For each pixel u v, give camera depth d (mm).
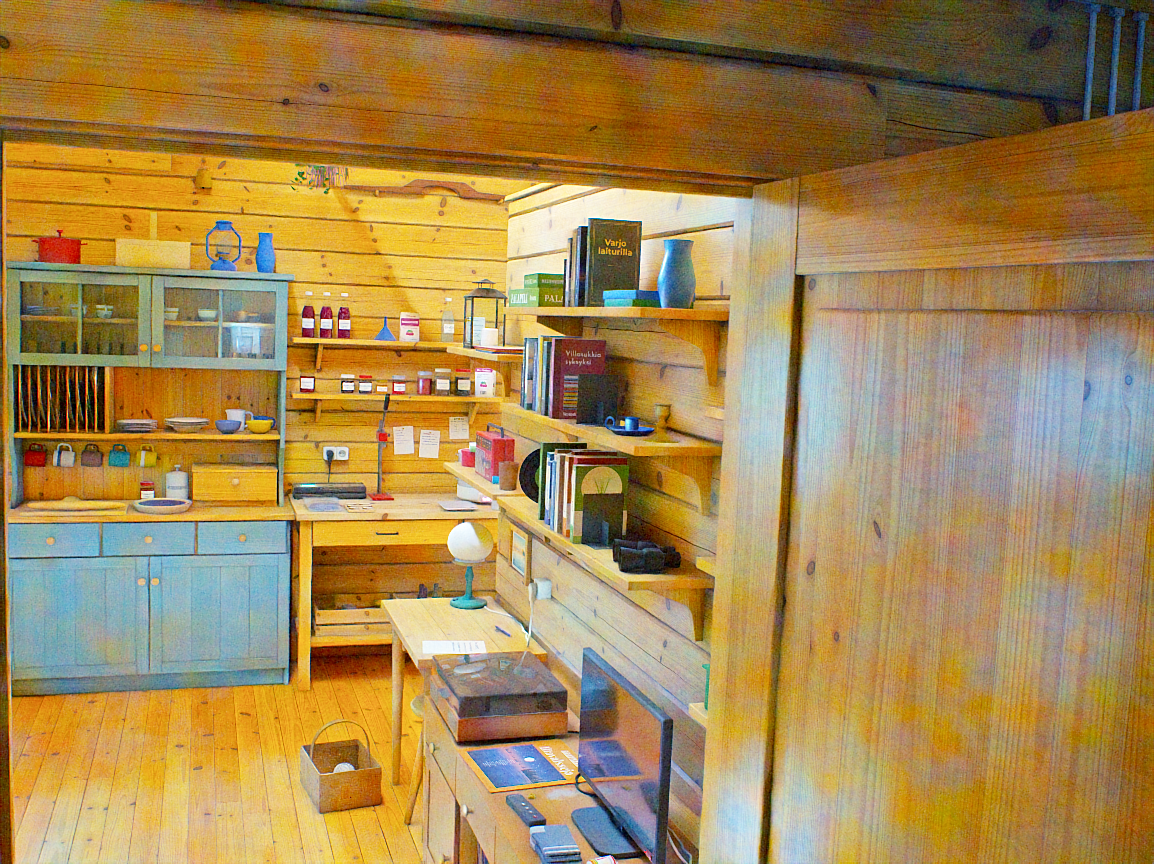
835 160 1349
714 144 1300
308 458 6004
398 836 4043
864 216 1103
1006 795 918
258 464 5830
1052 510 873
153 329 5398
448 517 5650
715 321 2616
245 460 5879
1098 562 829
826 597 1171
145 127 1136
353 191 5922
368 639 5645
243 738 4906
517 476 3808
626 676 3181
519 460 4272
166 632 5417
